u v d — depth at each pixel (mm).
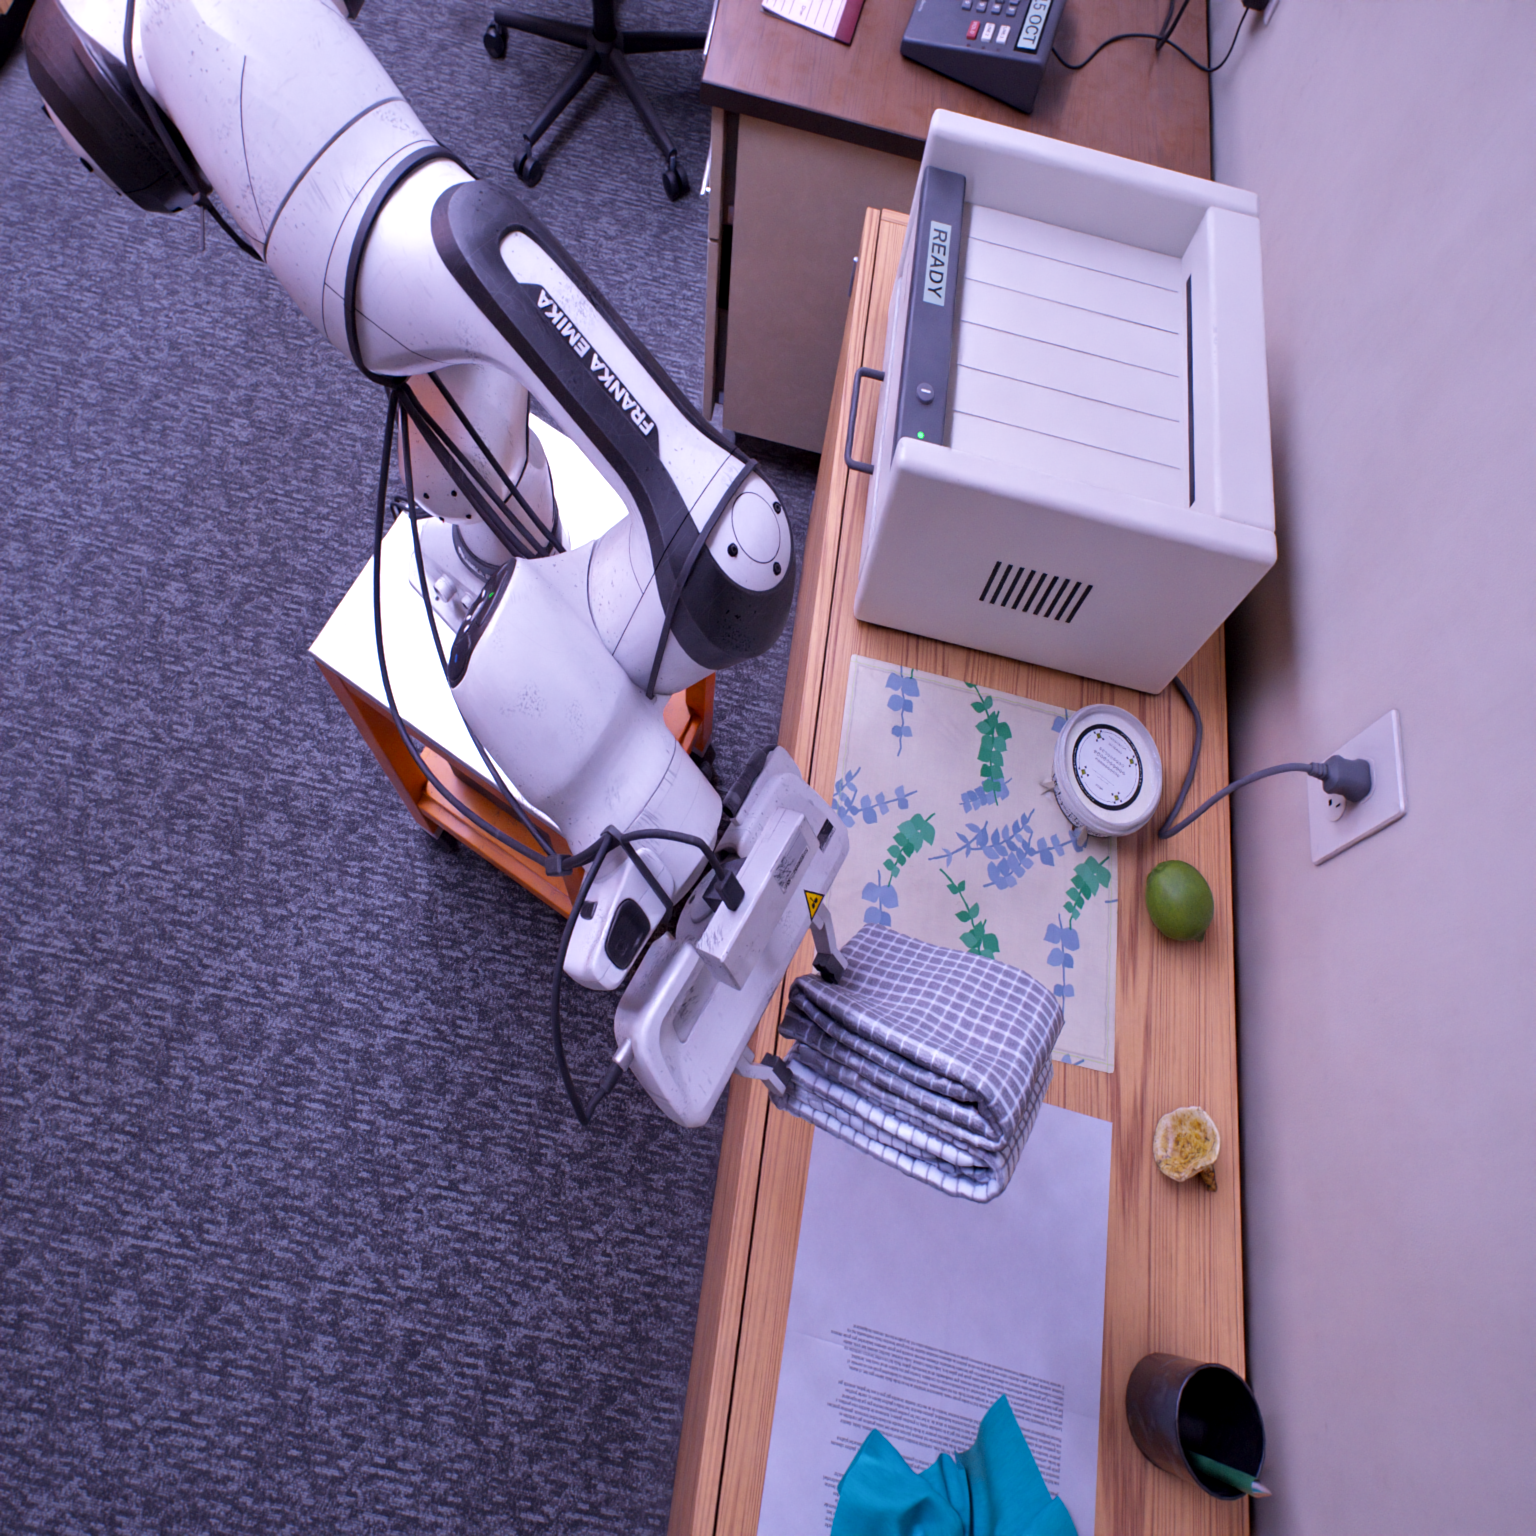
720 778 1770
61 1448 1350
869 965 690
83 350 1916
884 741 1006
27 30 516
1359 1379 748
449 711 1122
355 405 1942
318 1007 1571
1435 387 835
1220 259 951
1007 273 995
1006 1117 565
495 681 509
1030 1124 621
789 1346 818
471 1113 1544
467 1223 1494
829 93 1303
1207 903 926
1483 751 718
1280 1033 919
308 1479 1369
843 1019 616
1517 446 730
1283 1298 855
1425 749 780
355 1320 1437
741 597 508
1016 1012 645
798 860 547
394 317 495
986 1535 775
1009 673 1048
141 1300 1416
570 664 522
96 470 1836
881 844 969
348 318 500
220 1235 1453
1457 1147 687
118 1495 1340
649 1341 1468
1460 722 746
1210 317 931
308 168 476
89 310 1947
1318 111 1115
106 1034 1525
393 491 1889
